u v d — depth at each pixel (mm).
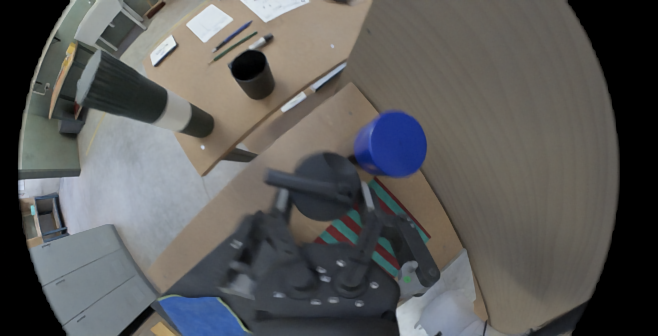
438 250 378
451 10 99
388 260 367
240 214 344
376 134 160
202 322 238
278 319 57
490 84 123
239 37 375
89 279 409
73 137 870
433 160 322
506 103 116
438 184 358
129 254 1045
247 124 382
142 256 1070
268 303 78
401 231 115
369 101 382
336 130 356
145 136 1071
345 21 394
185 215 1111
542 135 87
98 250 672
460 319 258
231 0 368
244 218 127
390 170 162
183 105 251
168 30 1054
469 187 262
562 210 76
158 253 1088
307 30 388
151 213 1084
